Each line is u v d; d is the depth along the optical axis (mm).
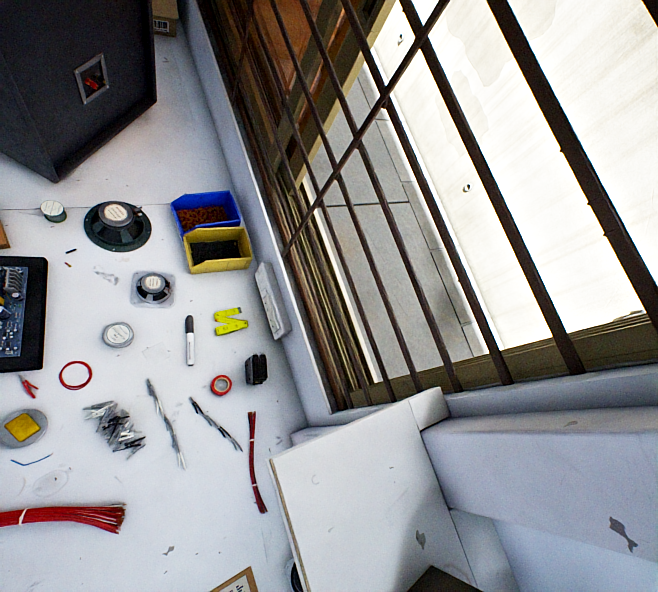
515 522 356
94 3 705
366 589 368
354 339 917
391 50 2994
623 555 331
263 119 933
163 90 1121
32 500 702
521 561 435
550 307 352
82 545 712
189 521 798
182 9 1191
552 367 388
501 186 2406
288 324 932
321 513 372
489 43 2279
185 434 848
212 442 868
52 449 737
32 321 770
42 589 672
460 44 2451
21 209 851
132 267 915
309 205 983
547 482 315
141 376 847
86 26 716
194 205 1023
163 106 1103
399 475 424
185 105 1138
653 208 1761
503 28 337
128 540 743
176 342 904
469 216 2675
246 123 976
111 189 954
